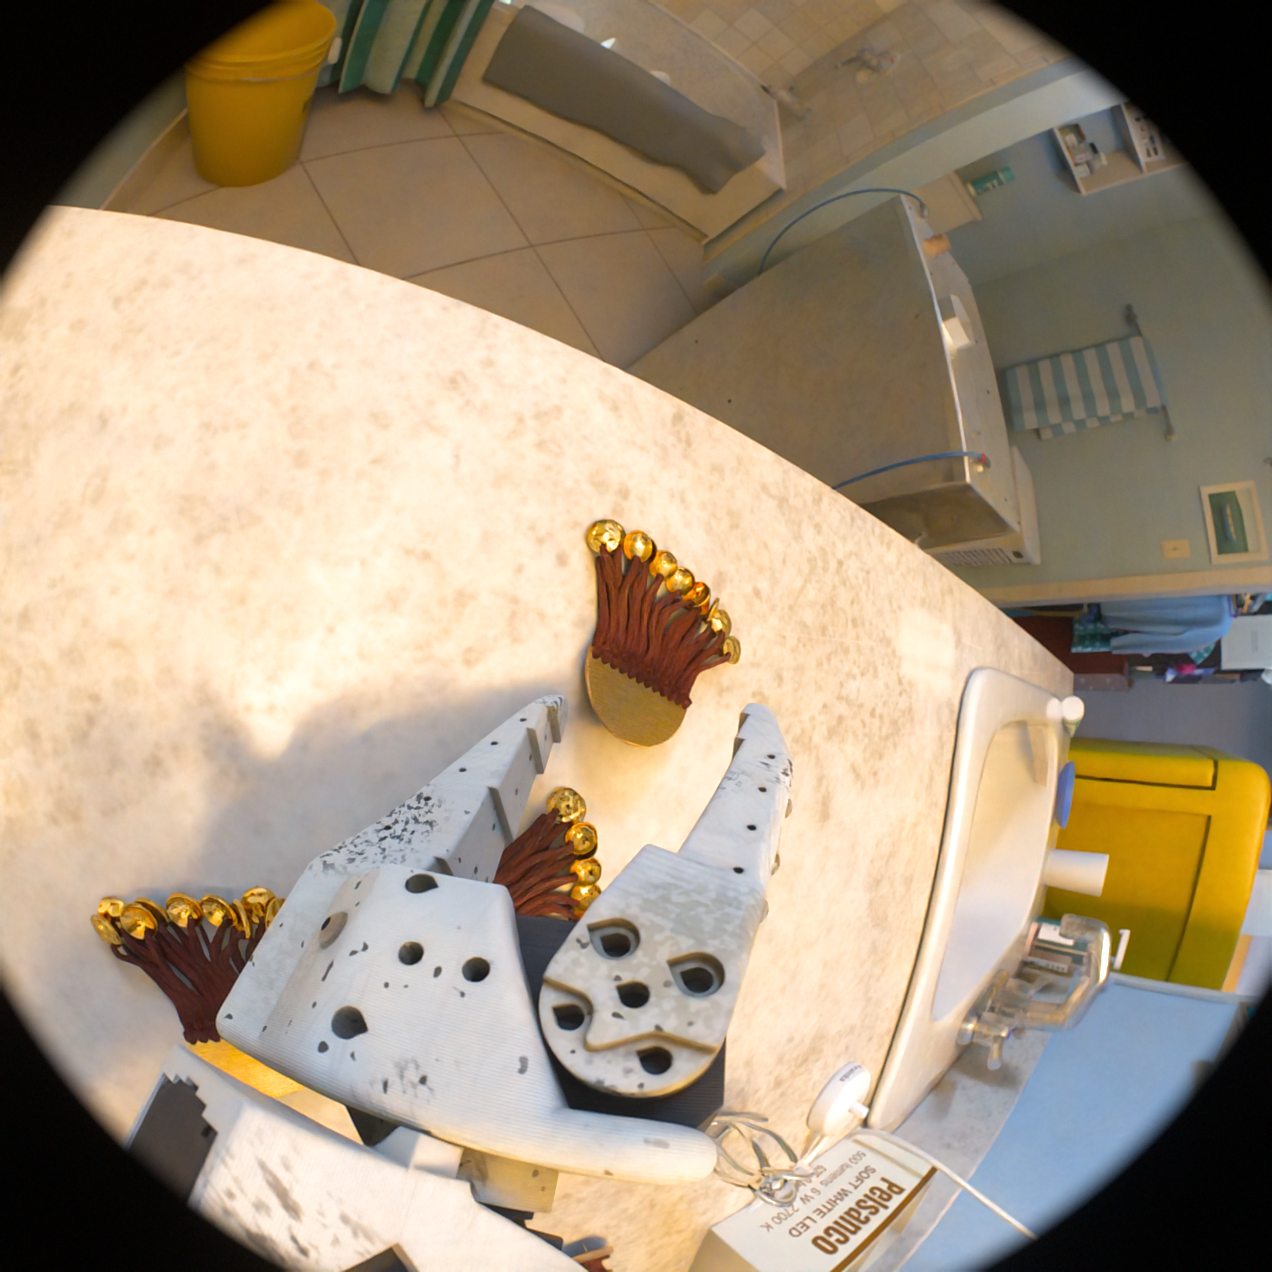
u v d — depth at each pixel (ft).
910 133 2.455
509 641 0.427
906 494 1.638
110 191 1.321
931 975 0.925
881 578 0.803
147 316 0.238
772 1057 0.633
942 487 1.522
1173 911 1.807
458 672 0.400
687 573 0.529
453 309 0.396
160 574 0.265
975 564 6.007
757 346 2.286
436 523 0.392
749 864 0.236
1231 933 1.387
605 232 3.903
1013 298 5.697
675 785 0.527
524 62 2.408
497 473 0.424
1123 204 3.434
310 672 0.332
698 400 2.651
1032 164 3.647
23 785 0.186
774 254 4.005
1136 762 2.267
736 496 0.597
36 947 0.166
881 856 0.801
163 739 0.262
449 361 0.396
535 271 3.490
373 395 0.359
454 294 3.107
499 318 0.423
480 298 3.227
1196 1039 0.930
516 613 0.432
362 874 0.198
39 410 0.191
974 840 2.022
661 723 0.489
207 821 0.276
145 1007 0.215
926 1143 0.950
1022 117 1.784
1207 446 3.447
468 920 0.167
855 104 2.881
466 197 3.110
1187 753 2.280
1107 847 2.333
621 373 0.504
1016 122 1.850
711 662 0.562
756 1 2.670
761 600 0.615
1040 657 1.654
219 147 1.640
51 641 0.210
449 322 0.395
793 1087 0.674
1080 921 1.114
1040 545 5.448
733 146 3.193
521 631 0.434
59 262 0.173
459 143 3.027
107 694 0.237
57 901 0.188
